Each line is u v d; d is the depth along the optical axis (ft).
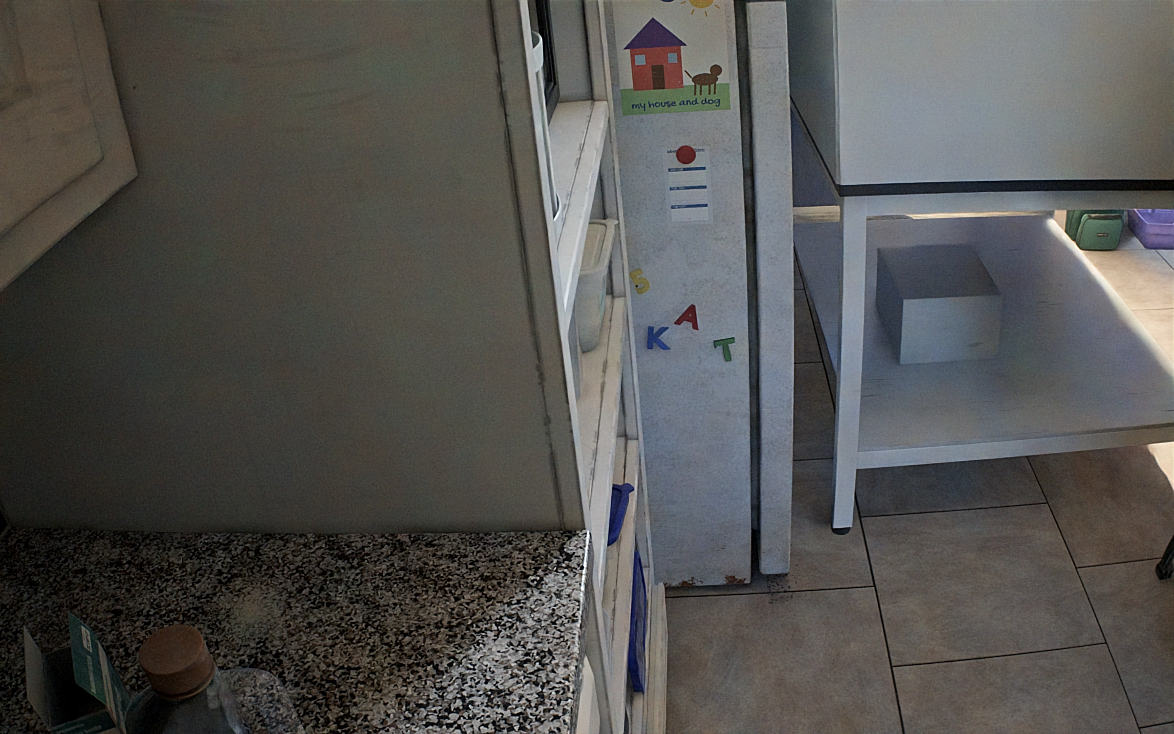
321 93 2.236
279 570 2.783
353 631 2.546
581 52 4.319
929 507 7.222
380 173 2.334
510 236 2.399
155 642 1.619
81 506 2.977
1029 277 8.616
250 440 2.773
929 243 9.407
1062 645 5.831
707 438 6.060
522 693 2.318
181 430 2.776
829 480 7.651
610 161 4.544
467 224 2.389
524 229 2.387
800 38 6.556
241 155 2.326
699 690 5.977
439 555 2.792
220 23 2.152
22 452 2.883
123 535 2.975
